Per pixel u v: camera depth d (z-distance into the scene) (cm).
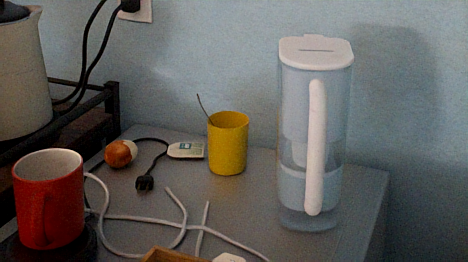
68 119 98.7
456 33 94.6
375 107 101.5
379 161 103.5
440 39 95.6
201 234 80.5
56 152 78.8
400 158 102.2
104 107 118.3
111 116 110.9
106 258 76.1
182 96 112.4
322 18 100.7
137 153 98.3
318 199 73.9
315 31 101.6
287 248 79.3
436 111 98.5
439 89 97.5
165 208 86.8
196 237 80.8
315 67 75.6
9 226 81.5
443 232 102.9
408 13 96.2
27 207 72.3
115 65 115.3
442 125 98.7
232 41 106.7
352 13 99.0
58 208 72.9
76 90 109.7
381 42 98.6
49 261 72.3
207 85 110.2
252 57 106.2
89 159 99.2
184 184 93.0
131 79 114.9
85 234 77.4
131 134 107.9
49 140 98.1
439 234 103.2
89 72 107.1
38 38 98.2
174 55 110.9
